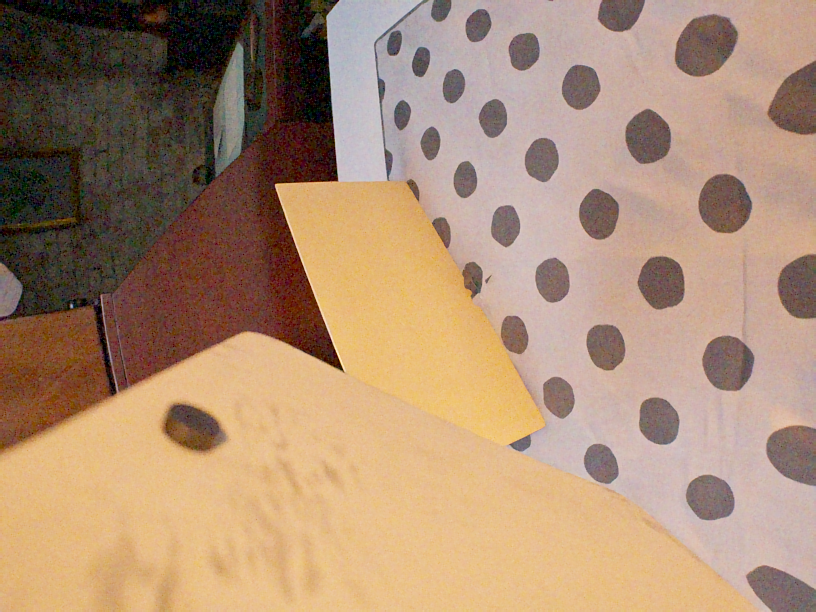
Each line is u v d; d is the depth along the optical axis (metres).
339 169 0.458
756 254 0.138
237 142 0.847
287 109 0.638
